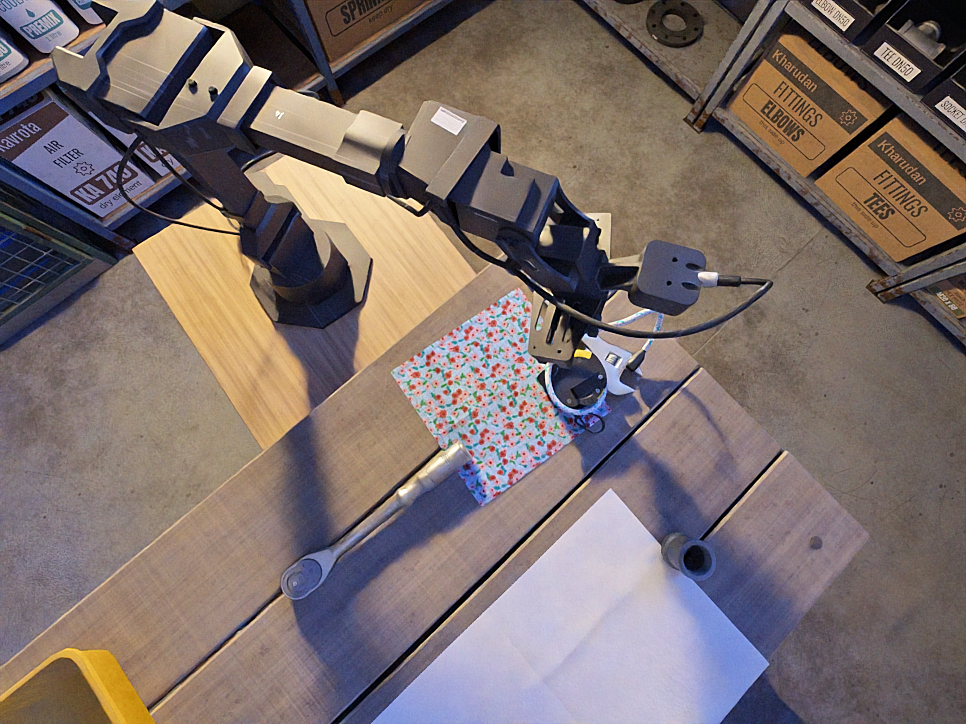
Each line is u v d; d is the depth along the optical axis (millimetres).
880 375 1446
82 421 1320
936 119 1064
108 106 297
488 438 509
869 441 1398
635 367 508
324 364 701
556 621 471
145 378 1354
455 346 530
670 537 483
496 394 519
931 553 1332
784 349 1452
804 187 1447
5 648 1186
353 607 467
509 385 522
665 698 458
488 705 452
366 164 281
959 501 1368
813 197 1443
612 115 1618
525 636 466
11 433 1305
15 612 1206
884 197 1305
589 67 1659
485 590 476
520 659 462
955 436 1412
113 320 1388
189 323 707
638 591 480
